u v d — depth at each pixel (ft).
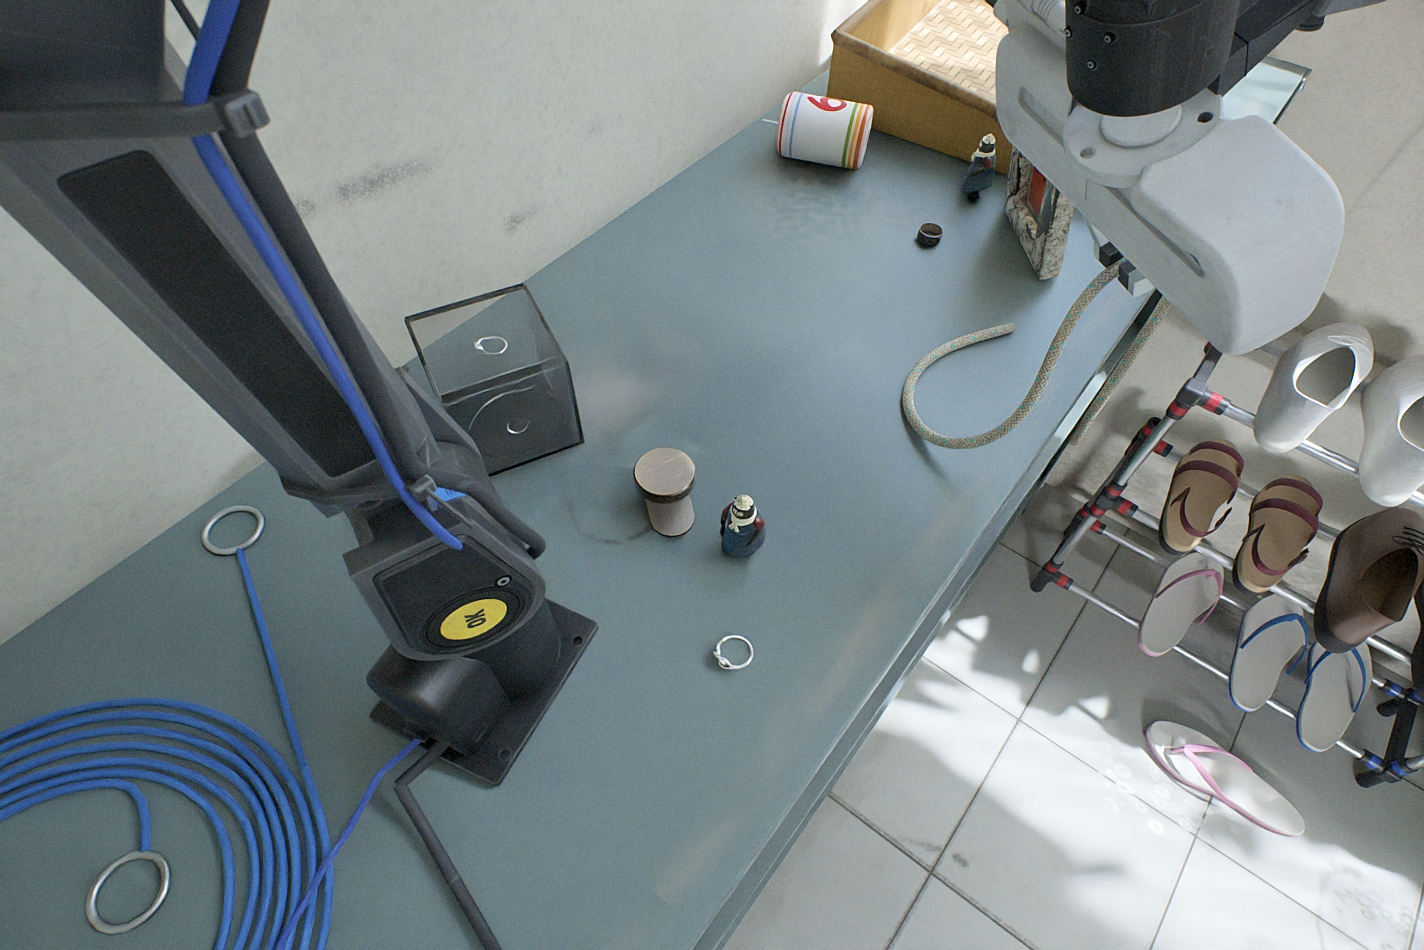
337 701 1.340
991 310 1.950
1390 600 3.399
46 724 1.304
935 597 1.488
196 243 0.542
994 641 4.463
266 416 0.677
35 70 0.427
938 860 3.796
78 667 1.362
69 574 1.499
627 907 1.174
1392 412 2.921
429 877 1.190
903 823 3.888
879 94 2.305
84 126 0.430
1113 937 3.628
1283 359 3.203
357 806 1.216
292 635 1.407
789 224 2.123
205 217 0.532
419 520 0.845
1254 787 3.997
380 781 1.267
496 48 1.630
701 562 1.516
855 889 3.713
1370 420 3.045
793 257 2.045
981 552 2.966
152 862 1.191
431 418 1.014
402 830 1.226
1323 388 3.119
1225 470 3.693
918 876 3.753
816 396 1.770
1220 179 1.012
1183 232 1.013
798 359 1.834
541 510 1.574
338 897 1.171
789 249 2.063
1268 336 1.106
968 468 1.665
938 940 3.602
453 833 1.226
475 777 1.275
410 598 0.885
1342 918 3.700
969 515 1.596
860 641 1.431
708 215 2.136
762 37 2.346
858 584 1.498
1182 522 3.528
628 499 1.595
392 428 0.710
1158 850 3.850
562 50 1.771
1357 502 3.887
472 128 1.689
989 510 1.604
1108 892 3.736
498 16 1.594
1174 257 1.126
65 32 0.411
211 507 1.556
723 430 1.706
